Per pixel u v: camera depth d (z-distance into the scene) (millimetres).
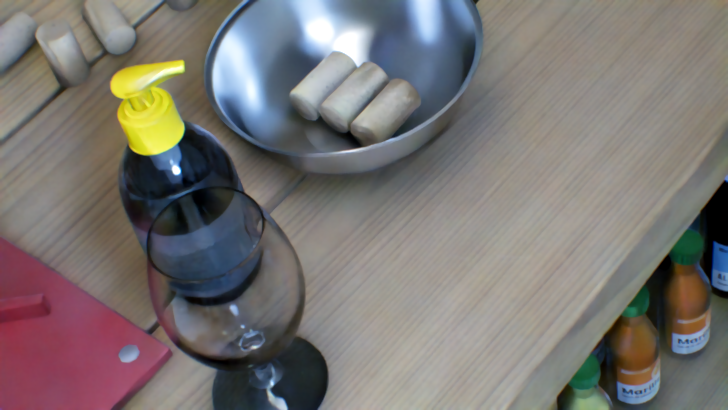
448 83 803
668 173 747
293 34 840
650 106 782
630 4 842
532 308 703
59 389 711
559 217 740
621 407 1334
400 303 720
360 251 748
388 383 688
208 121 838
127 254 777
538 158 771
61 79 876
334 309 725
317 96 803
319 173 756
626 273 726
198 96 855
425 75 819
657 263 761
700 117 770
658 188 741
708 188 778
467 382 680
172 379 713
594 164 761
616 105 788
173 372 716
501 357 686
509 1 864
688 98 781
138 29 910
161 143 653
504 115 798
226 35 805
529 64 823
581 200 745
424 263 735
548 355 686
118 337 728
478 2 870
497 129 791
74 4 940
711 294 1404
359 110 797
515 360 684
